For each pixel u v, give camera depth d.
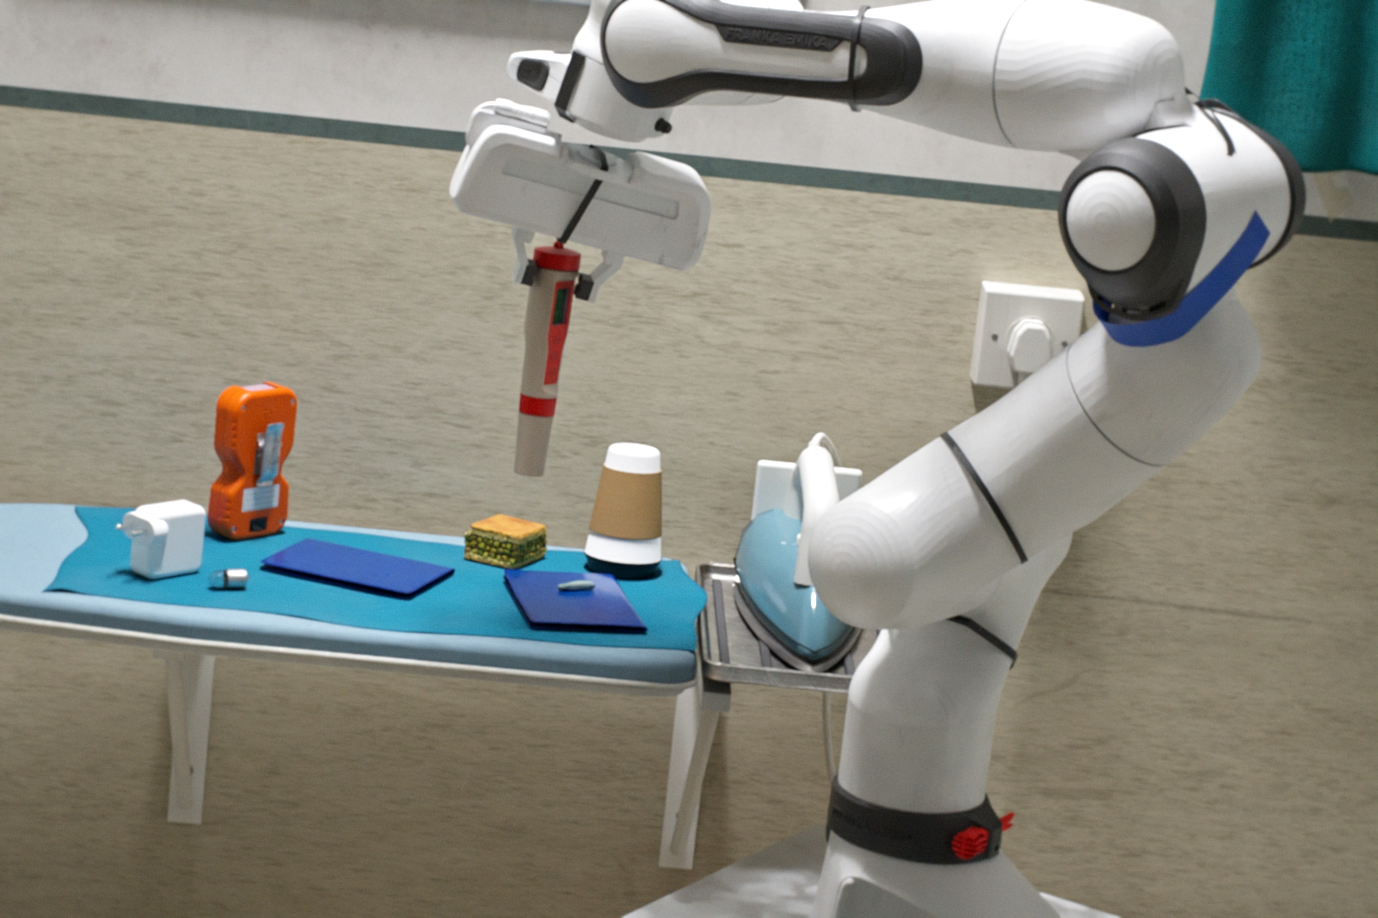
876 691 2.815
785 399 3.331
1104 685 3.396
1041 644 3.387
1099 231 2.573
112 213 3.285
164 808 3.416
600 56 2.891
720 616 3.190
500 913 3.443
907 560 2.705
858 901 2.824
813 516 3.091
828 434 3.339
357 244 3.294
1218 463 3.348
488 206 2.935
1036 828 3.428
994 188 3.287
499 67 3.258
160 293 3.303
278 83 3.259
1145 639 3.386
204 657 3.376
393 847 3.427
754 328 3.315
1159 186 2.556
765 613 3.136
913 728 2.797
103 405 3.326
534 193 2.937
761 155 3.278
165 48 3.251
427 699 3.394
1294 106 3.189
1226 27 3.169
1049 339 3.259
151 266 3.297
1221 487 3.353
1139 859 3.436
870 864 2.824
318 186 3.281
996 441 2.713
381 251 3.295
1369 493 3.356
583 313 3.310
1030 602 2.832
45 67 3.254
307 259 3.297
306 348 3.316
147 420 3.330
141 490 3.345
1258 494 3.355
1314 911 3.450
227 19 3.246
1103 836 3.431
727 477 3.347
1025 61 2.657
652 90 2.770
